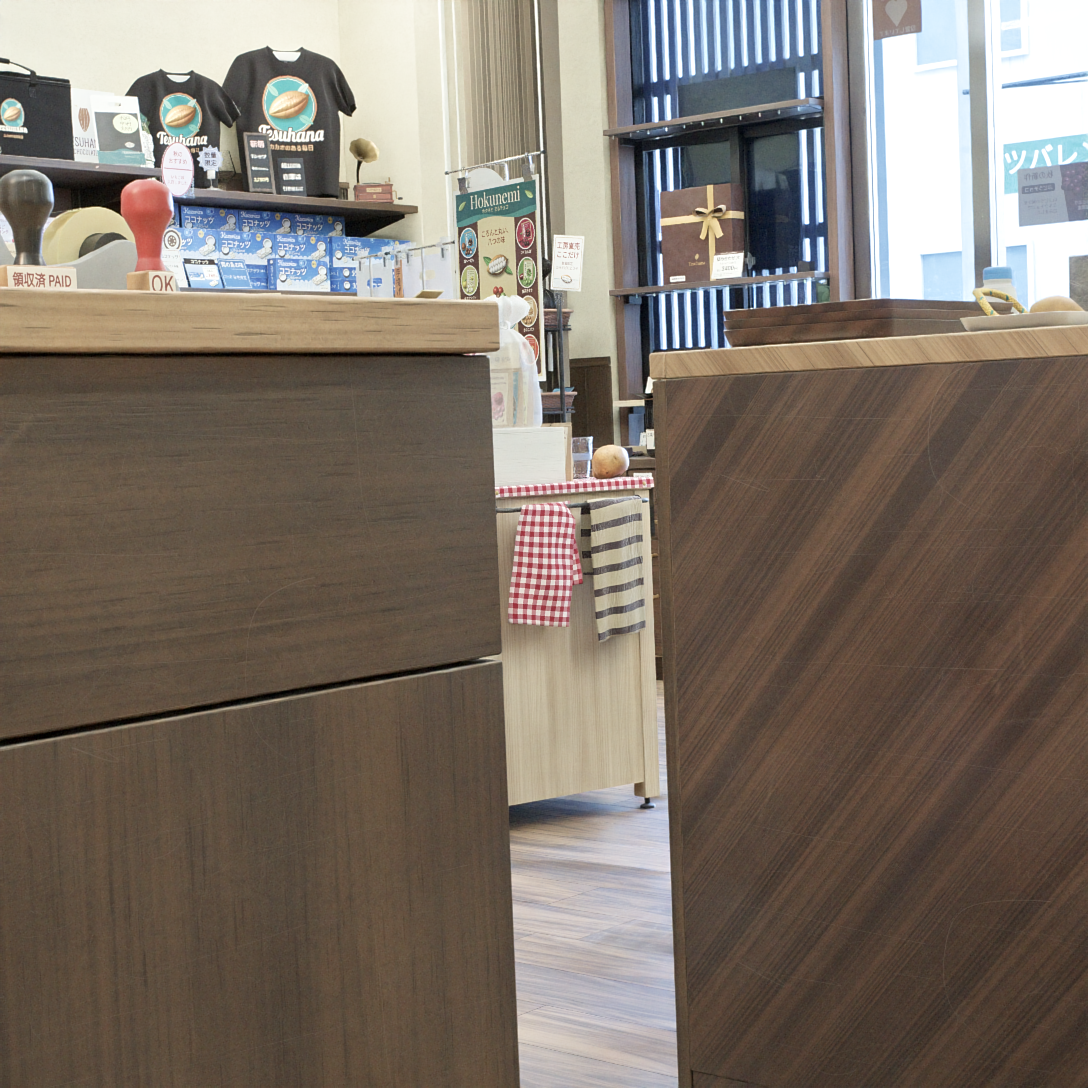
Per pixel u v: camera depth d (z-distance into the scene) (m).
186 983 1.023
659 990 2.937
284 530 1.071
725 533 2.240
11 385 0.941
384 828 1.129
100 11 6.422
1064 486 1.975
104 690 0.983
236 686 1.046
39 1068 0.956
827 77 6.337
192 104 6.505
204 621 1.030
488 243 4.448
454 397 1.170
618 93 6.888
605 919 3.366
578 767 4.184
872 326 2.160
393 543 1.133
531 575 4.035
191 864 1.025
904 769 2.114
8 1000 0.942
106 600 0.983
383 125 7.102
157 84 6.437
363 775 1.116
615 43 6.874
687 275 6.732
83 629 0.973
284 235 6.601
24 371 0.946
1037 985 2.032
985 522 2.033
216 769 1.037
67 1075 0.968
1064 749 1.995
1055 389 1.973
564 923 3.351
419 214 7.021
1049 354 1.975
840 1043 2.190
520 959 3.137
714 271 6.590
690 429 2.261
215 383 1.034
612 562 4.152
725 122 6.629
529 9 6.777
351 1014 1.111
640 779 4.284
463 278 4.533
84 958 0.975
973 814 2.065
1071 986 2.008
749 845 2.249
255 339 1.043
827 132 6.351
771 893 2.235
